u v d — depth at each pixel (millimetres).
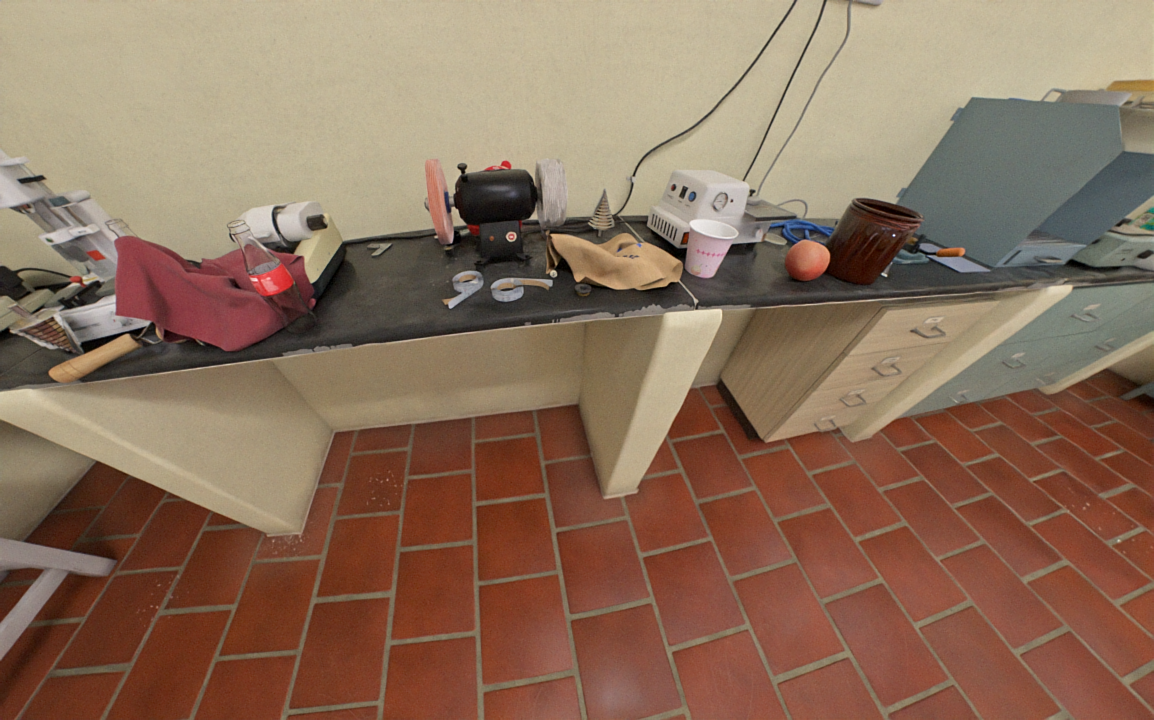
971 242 694
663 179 730
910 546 899
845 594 821
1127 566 807
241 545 918
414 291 527
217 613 780
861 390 951
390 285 544
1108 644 679
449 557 931
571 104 588
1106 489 995
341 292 534
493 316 472
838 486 1063
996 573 823
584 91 573
